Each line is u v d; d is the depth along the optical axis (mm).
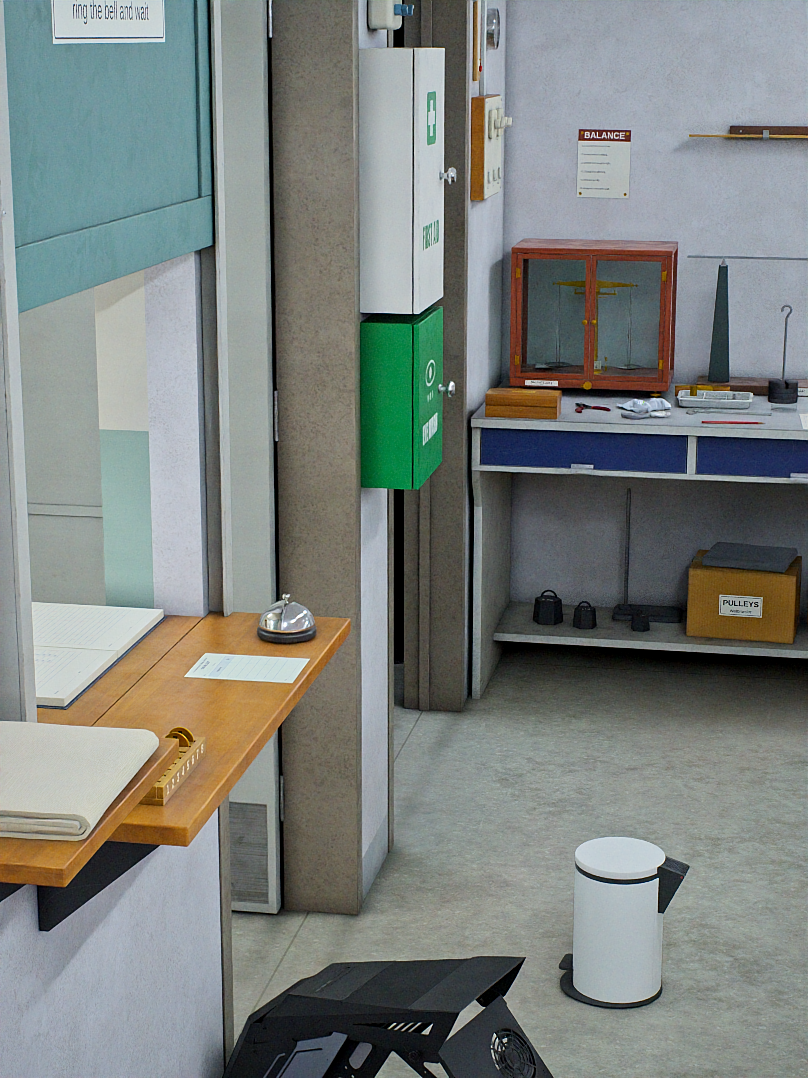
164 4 2552
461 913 4141
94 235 2321
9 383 2066
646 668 5739
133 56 2444
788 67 5474
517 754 5054
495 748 5096
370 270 3851
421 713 5358
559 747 5104
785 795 4784
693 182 5597
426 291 3919
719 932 4055
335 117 3737
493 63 5402
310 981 3020
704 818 4644
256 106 3719
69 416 3940
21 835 1827
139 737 2009
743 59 5491
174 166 2625
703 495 5807
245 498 3911
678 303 5687
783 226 5579
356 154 3771
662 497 5832
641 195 5634
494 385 5709
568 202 5678
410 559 5290
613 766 4972
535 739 5161
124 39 2408
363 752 4126
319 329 3842
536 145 5656
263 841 4082
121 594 2944
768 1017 3705
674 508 5833
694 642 5581
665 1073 3505
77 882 2299
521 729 5235
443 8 4927
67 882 1774
